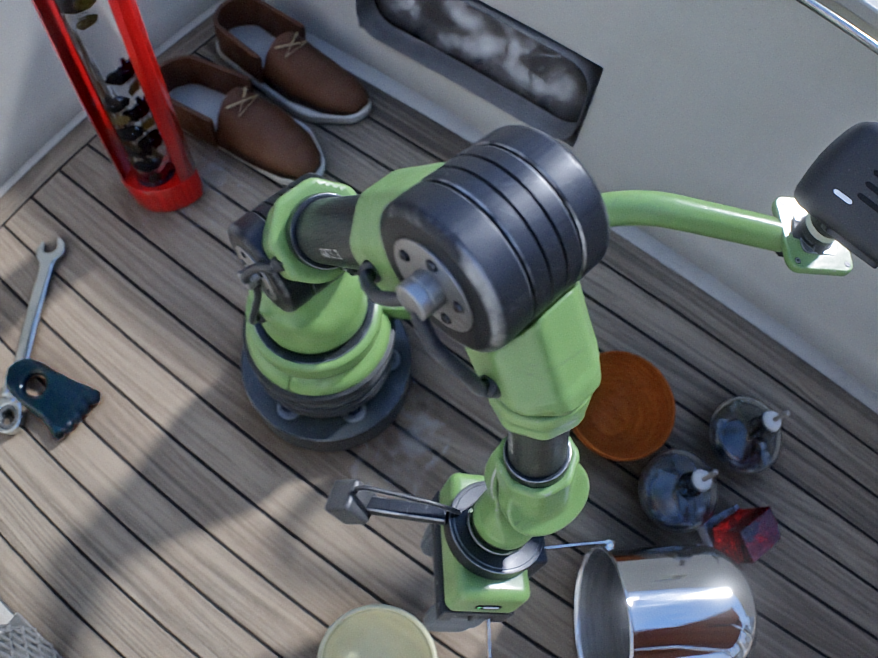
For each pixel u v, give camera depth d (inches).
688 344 30.74
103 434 26.03
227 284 29.33
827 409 30.26
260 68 32.27
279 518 25.66
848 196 13.19
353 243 11.09
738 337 31.21
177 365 27.60
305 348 20.72
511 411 10.95
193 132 31.34
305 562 25.13
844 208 13.30
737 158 25.96
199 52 34.65
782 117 23.04
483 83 32.37
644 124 27.65
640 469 28.12
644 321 30.94
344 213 12.61
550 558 26.25
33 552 23.70
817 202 13.58
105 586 23.67
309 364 21.30
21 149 30.17
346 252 12.65
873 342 28.75
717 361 30.57
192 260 29.60
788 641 25.72
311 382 22.25
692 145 26.93
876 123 12.69
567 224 8.59
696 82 24.28
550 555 26.30
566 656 24.77
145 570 24.16
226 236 30.27
